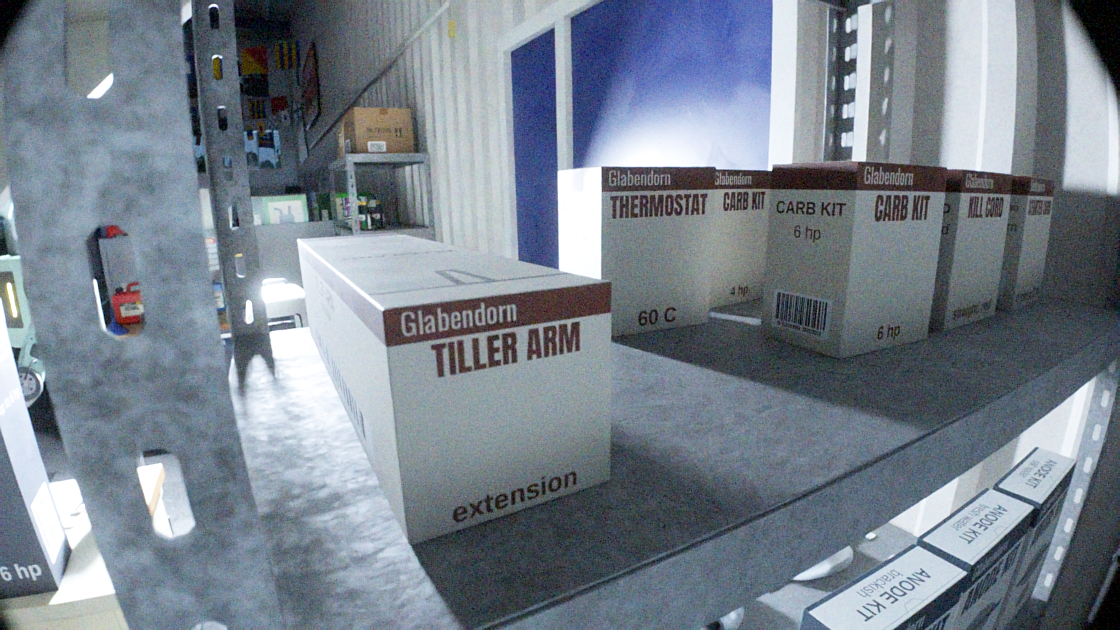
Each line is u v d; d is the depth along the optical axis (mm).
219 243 517
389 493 237
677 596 212
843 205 408
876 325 441
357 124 3007
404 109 3123
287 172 14424
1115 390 572
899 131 856
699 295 546
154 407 111
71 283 98
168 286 107
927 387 364
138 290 3340
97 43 461
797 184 446
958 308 510
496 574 198
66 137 92
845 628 409
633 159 1512
